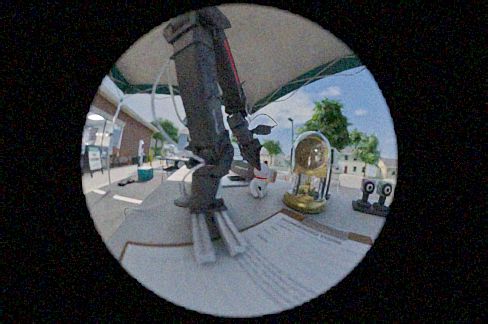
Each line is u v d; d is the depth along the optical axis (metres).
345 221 0.079
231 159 0.171
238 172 0.618
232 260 0.059
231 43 0.576
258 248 0.078
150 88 0.808
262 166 0.276
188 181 0.347
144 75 0.550
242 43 0.560
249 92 1.492
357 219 0.061
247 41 0.511
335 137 3.670
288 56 0.531
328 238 0.062
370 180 0.074
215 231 0.109
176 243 0.065
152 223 0.077
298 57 0.479
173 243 0.063
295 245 0.073
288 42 0.341
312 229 0.096
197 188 0.129
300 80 0.701
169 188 0.229
